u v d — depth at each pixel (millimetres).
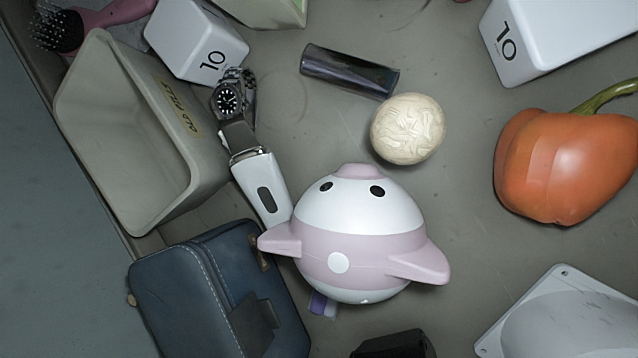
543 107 213
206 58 258
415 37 235
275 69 288
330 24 258
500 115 225
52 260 303
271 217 286
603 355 171
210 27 234
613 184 153
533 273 240
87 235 342
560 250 229
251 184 267
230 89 262
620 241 214
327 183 201
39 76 369
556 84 208
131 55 263
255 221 341
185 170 361
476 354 274
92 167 301
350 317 320
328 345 341
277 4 219
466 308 268
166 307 261
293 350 307
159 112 244
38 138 346
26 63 370
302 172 303
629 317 190
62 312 290
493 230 245
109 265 347
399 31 239
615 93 170
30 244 293
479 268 256
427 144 161
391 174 267
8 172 306
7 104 335
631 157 149
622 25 143
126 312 339
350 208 177
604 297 214
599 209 214
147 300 267
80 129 313
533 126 174
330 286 186
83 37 354
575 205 163
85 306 308
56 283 296
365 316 312
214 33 240
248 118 309
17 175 311
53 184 337
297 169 304
